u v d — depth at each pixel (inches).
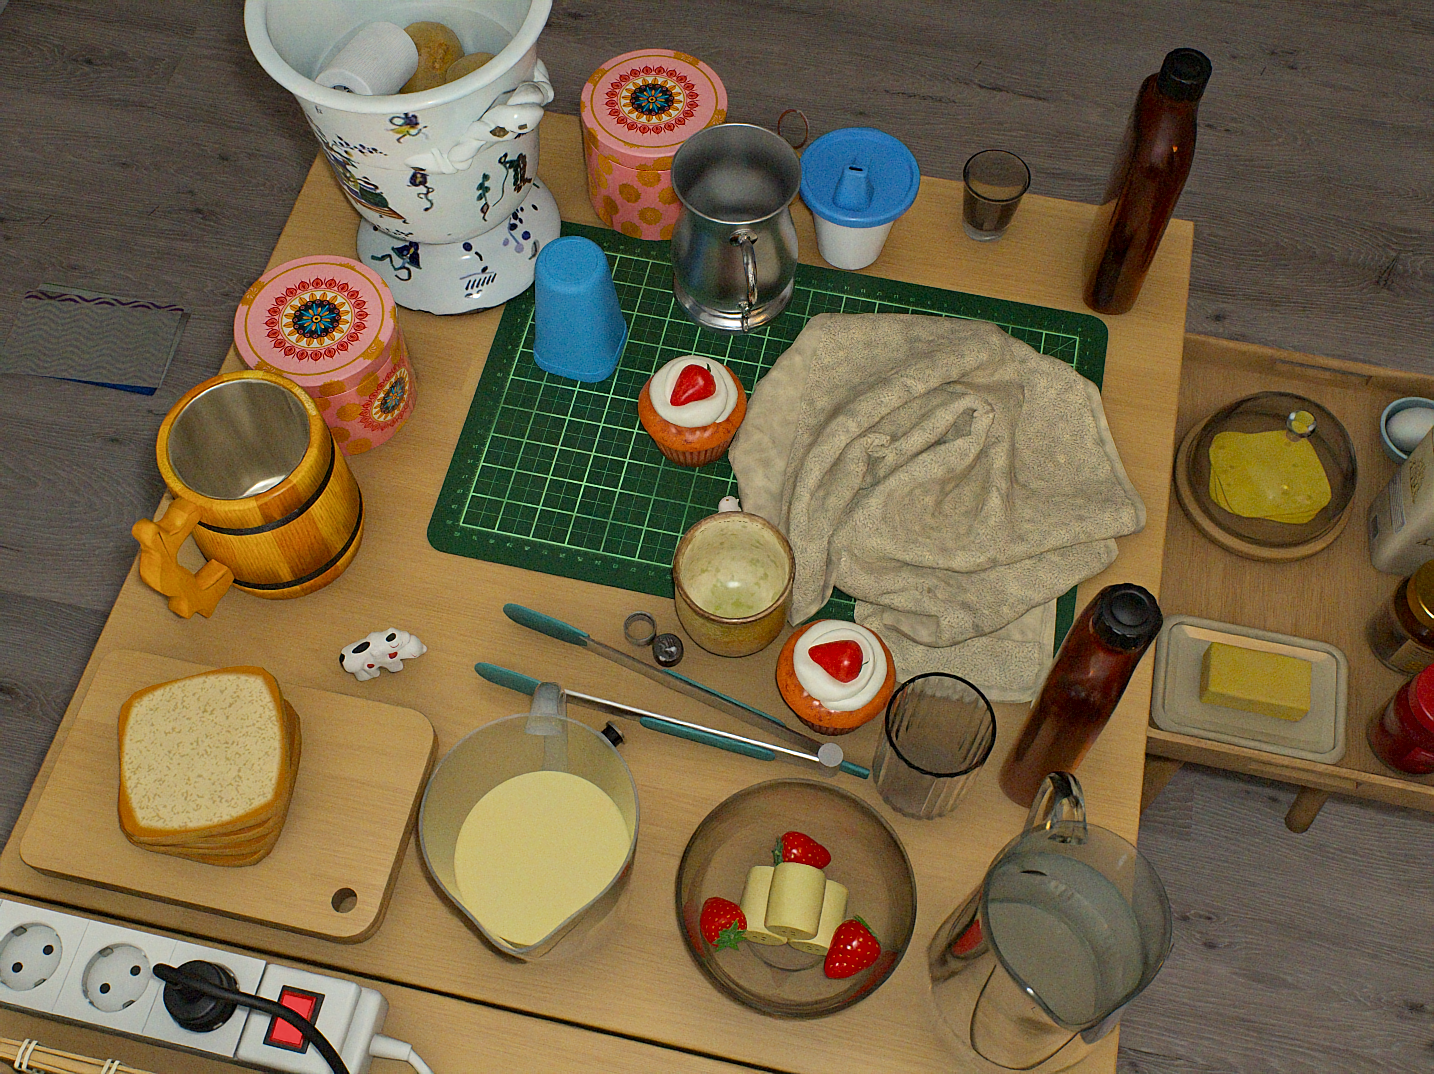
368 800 37.30
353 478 40.61
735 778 38.47
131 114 87.87
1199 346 57.25
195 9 91.79
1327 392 57.50
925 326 43.60
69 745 37.96
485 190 41.06
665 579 41.03
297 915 35.97
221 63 89.73
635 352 44.49
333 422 41.32
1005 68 89.53
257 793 35.42
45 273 82.53
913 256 46.27
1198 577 53.86
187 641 40.24
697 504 42.12
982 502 40.81
